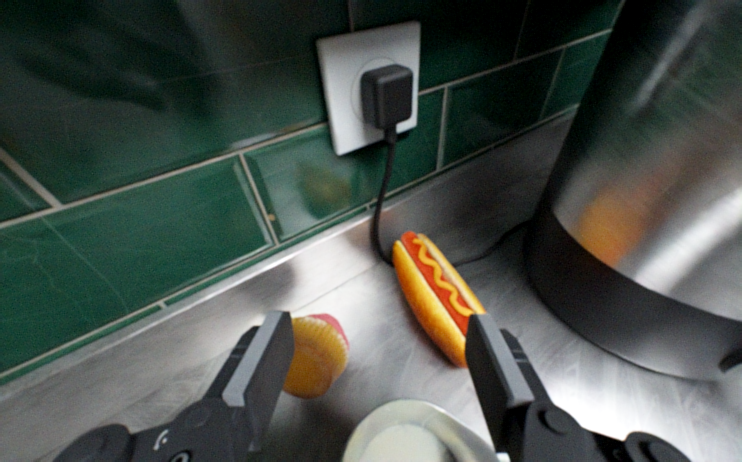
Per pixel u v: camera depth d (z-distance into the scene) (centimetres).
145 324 23.1
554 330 29.8
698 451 22.9
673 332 22.9
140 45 15.3
